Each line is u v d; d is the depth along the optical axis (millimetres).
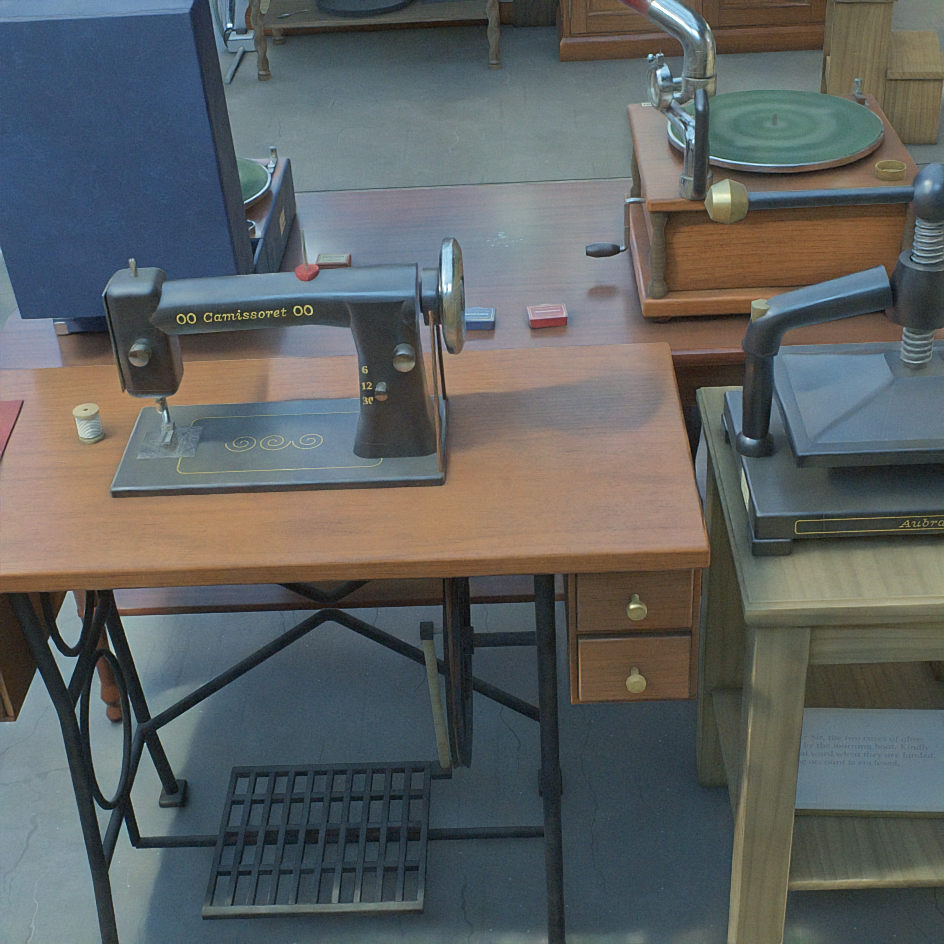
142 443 1701
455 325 1540
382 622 2606
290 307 1569
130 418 1775
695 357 1981
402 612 2627
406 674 2487
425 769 2118
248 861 2161
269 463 1652
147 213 1862
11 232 1880
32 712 2457
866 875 1826
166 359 1607
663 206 1943
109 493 1640
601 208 2381
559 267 2208
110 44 1721
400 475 1618
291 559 1520
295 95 4975
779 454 1689
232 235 1892
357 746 2349
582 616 1578
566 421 1717
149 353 1589
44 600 1716
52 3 1734
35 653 1687
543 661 1698
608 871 2110
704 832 2161
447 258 1537
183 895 2114
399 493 1610
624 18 5050
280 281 1572
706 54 1829
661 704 2393
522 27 5478
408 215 2398
